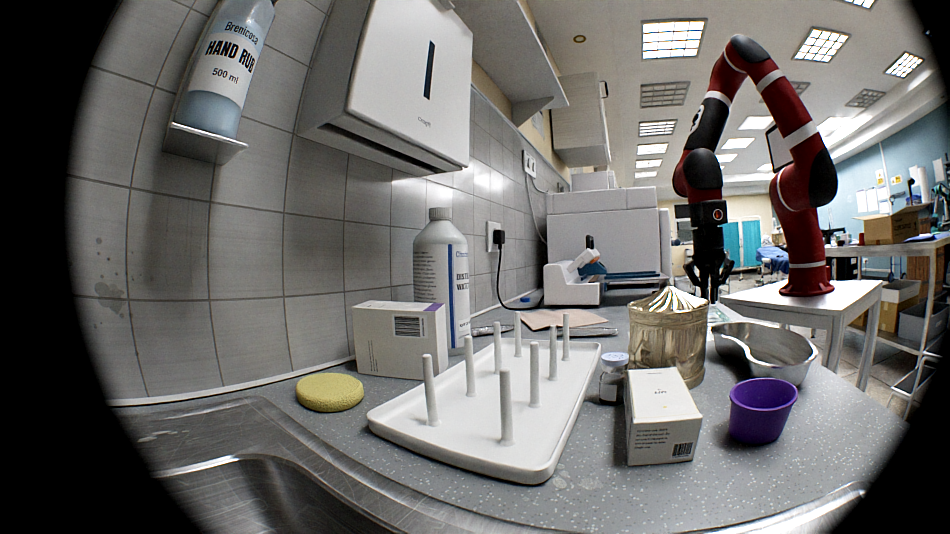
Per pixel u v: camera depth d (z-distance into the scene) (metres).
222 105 0.164
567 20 1.669
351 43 0.298
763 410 0.128
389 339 0.328
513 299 0.977
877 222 1.021
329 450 0.151
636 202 1.106
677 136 4.638
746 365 0.250
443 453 0.166
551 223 1.214
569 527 0.102
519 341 0.414
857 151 3.104
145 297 0.119
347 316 0.376
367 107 0.303
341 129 0.383
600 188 1.634
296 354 0.284
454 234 0.457
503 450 0.184
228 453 0.098
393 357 0.325
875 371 0.772
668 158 5.902
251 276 0.247
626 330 0.525
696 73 2.726
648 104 3.573
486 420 0.231
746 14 1.664
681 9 1.829
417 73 0.391
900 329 0.678
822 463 0.070
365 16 0.300
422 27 0.398
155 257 0.137
